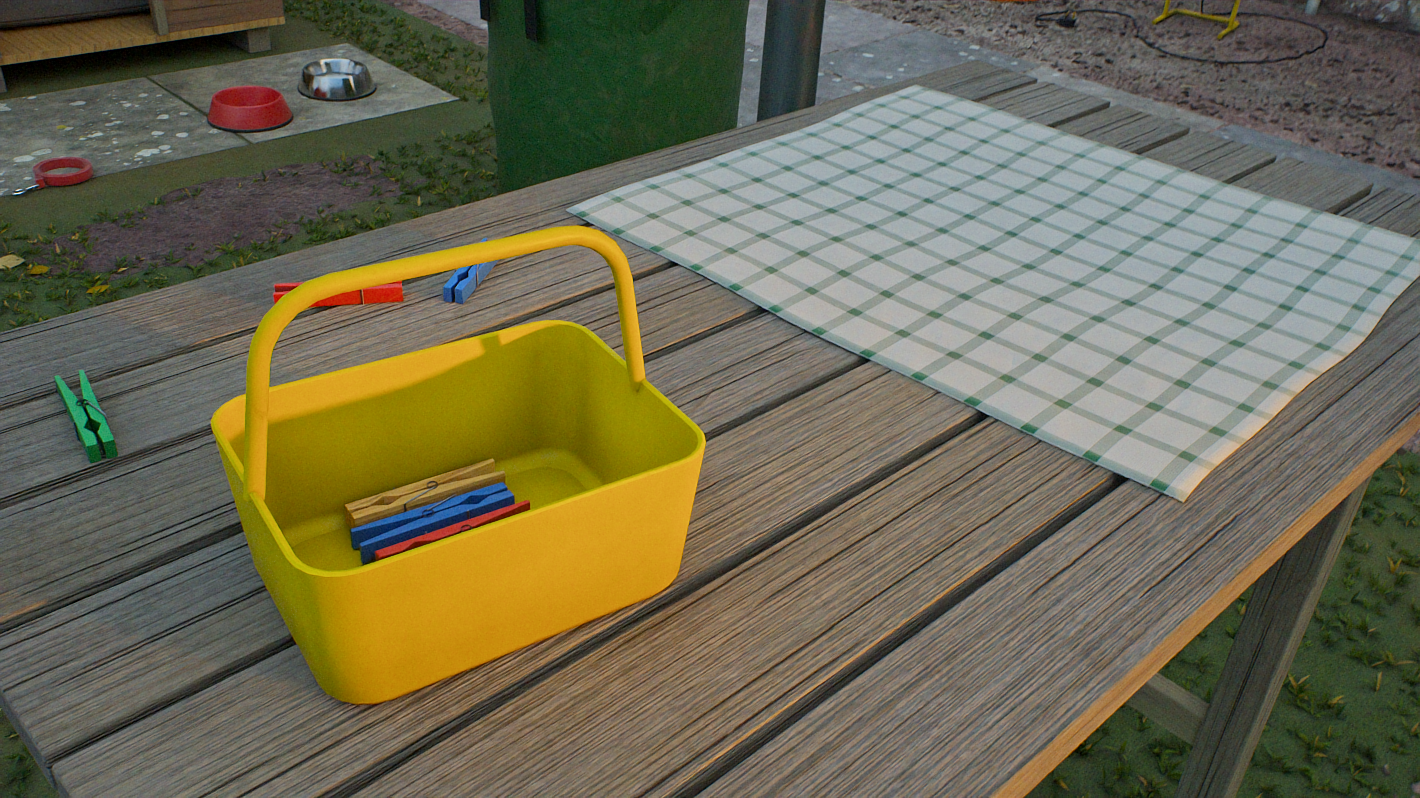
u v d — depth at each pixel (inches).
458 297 29.00
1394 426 27.10
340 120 116.13
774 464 24.35
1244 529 23.57
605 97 88.12
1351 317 31.28
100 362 25.96
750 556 22.45
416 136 114.34
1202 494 24.45
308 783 17.19
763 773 17.83
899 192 36.51
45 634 19.35
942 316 30.03
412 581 17.20
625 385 21.59
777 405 26.70
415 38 139.37
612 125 89.24
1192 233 35.24
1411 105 141.10
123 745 17.57
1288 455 25.85
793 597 21.06
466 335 27.98
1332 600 66.19
